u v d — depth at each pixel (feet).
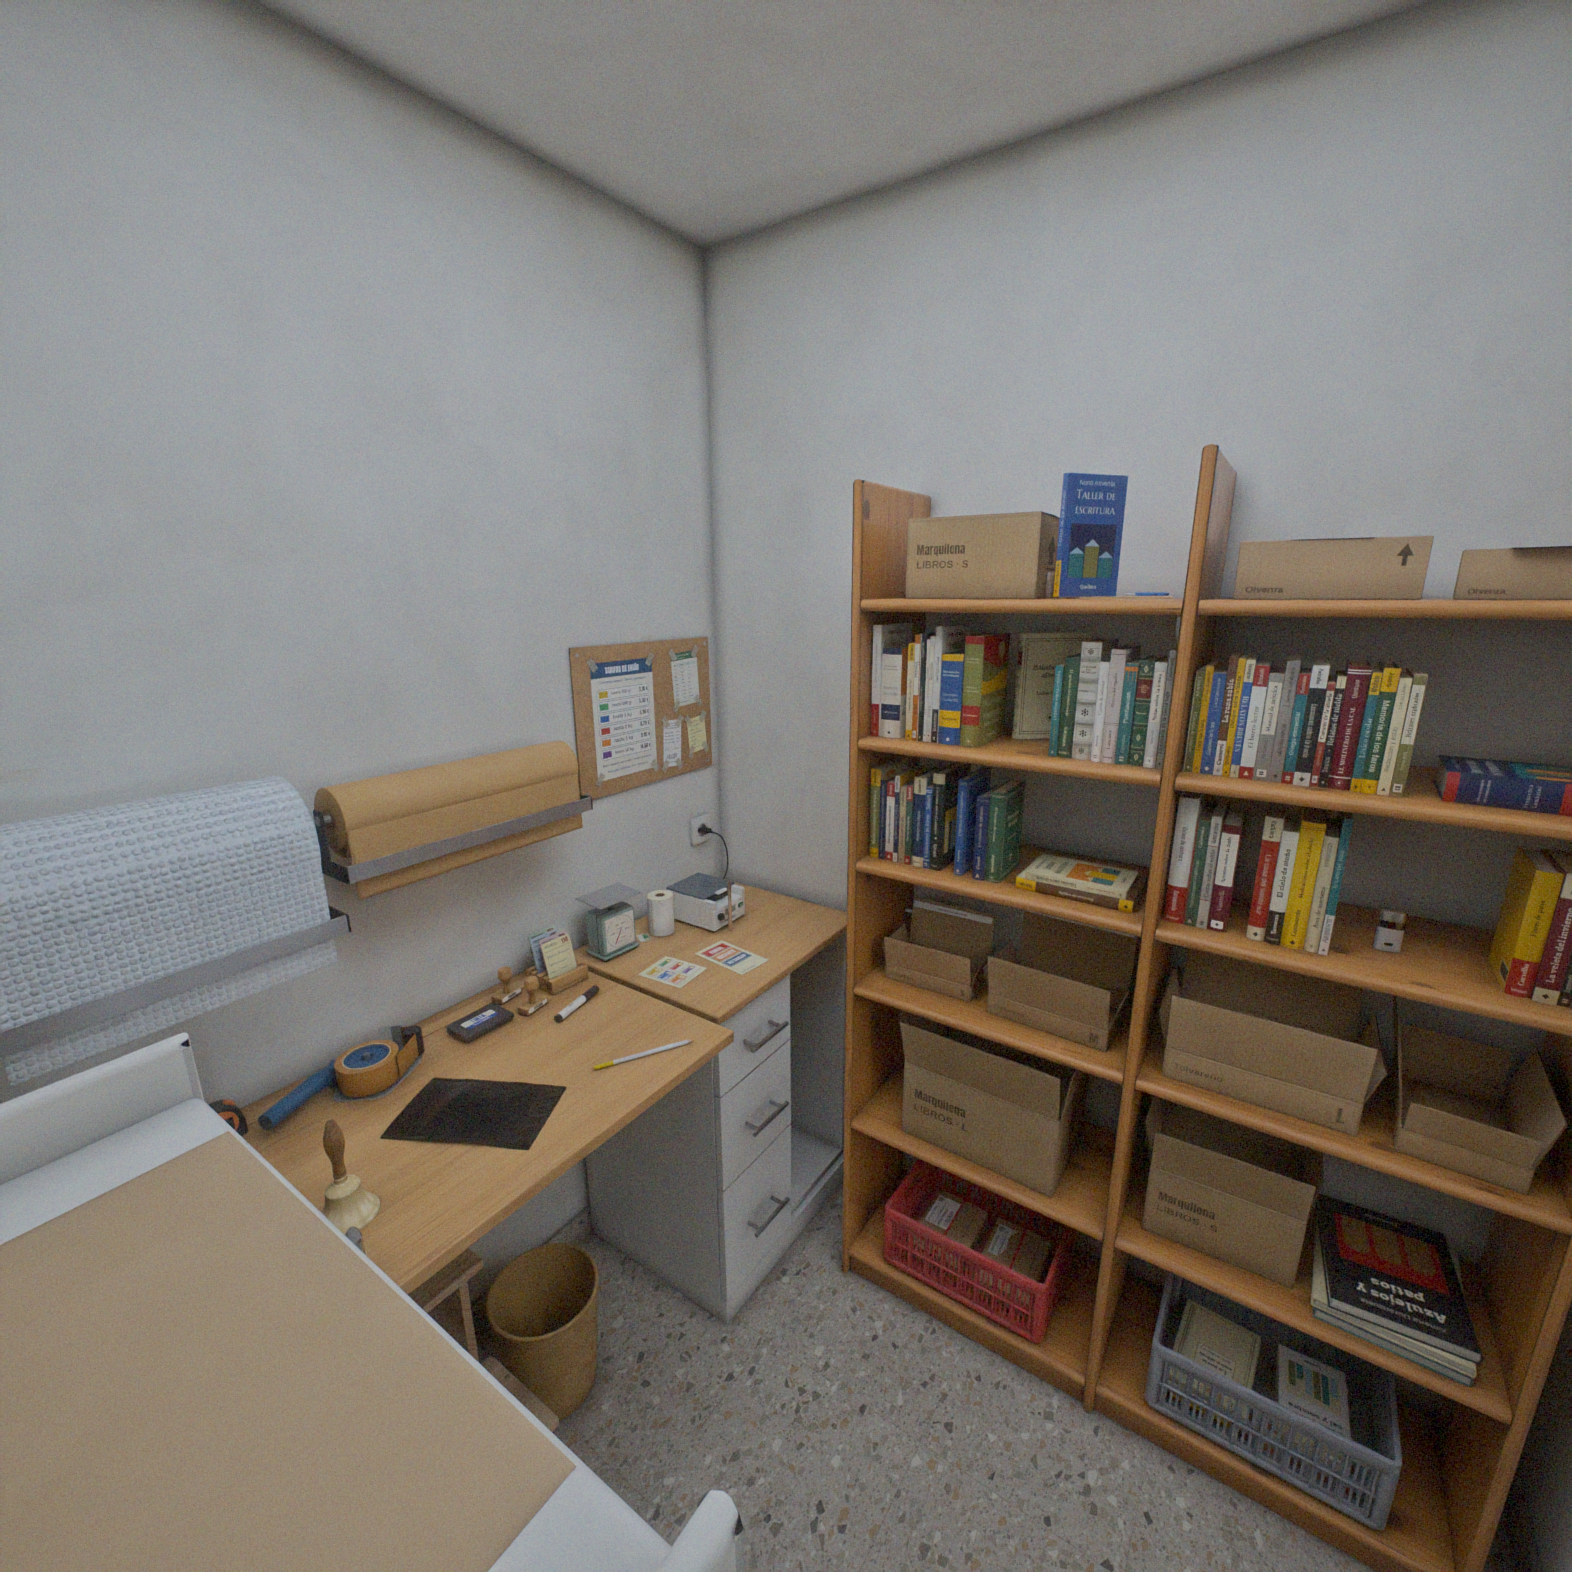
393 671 4.688
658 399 6.171
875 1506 4.786
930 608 4.719
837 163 5.096
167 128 3.474
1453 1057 4.453
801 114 4.568
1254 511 4.568
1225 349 4.481
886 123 4.661
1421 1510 4.530
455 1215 3.559
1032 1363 5.563
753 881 7.570
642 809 6.689
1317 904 4.008
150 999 3.223
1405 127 3.863
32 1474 1.315
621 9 3.736
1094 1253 6.268
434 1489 1.289
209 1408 1.420
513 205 4.909
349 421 4.281
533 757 5.163
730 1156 5.659
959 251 5.208
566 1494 1.282
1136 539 4.964
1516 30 3.586
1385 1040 4.765
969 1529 4.666
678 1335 5.892
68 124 3.213
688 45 3.985
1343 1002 4.661
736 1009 5.379
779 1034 6.005
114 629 3.567
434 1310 4.953
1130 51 4.048
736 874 7.684
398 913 4.937
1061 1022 5.022
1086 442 5.011
